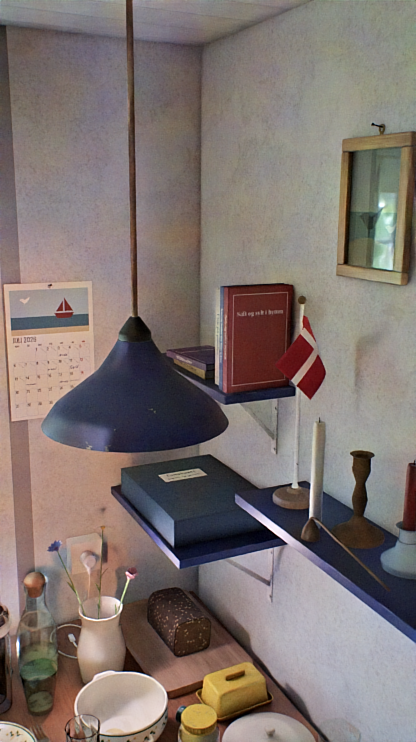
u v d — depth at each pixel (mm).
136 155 1766
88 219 1748
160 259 1850
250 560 1803
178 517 1550
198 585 2115
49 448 1827
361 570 1165
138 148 1765
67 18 1513
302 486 1502
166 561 2050
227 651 1785
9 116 1623
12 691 1670
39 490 1839
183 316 1912
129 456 1930
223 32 1626
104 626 1646
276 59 1490
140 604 1986
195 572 2102
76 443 1056
